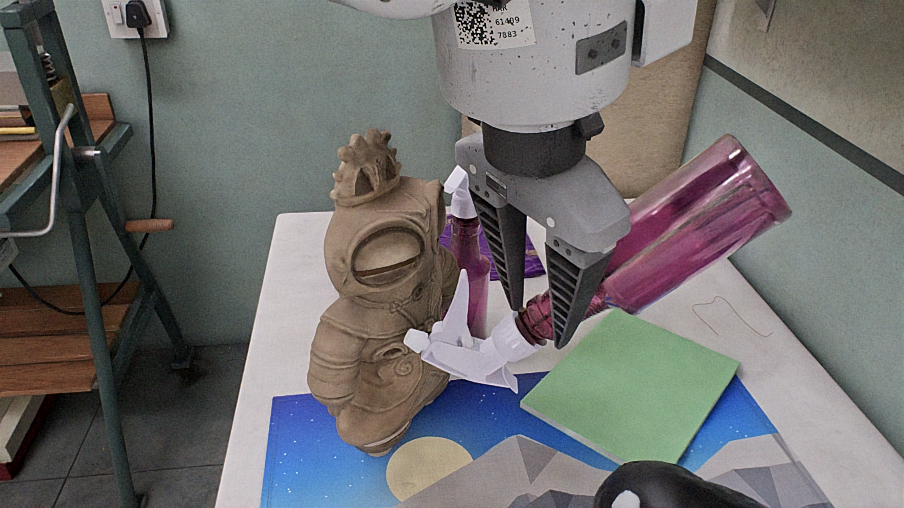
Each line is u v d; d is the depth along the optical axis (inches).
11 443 62.18
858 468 26.49
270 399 29.15
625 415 28.03
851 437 27.88
